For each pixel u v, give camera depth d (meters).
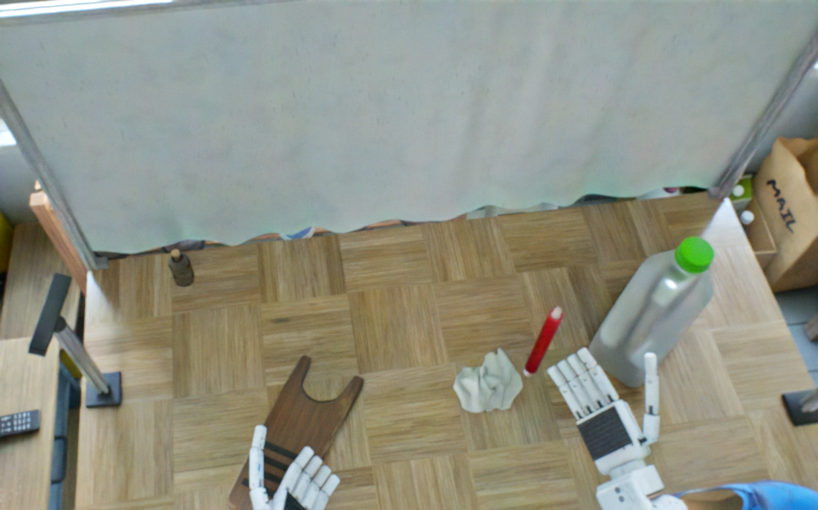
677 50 1.345
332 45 1.215
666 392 1.470
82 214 1.500
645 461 1.402
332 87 1.290
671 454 1.409
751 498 1.267
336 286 1.578
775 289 2.456
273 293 1.568
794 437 1.429
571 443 1.417
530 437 1.422
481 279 1.591
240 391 1.460
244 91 1.278
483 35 1.244
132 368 1.481
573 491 1.373
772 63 1.411
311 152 1.447
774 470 1.397
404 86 1.324
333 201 1.555
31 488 1.675
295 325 1.532
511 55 1.303
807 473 1.395
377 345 1.512
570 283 1.589
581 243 1.639
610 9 1.247
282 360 1.493
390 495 1.365
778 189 2.327
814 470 1.398
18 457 1.709
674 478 1.387
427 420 1.436
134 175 1.424
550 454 1.406
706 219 1.675
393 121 1.397
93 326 1.525
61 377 1.945
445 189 1.572
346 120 1.363
